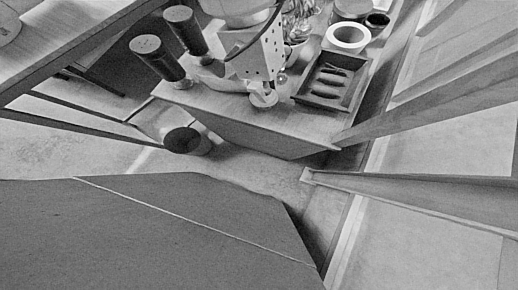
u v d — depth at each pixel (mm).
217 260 247
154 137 1261
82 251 187
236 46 194
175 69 339
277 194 1128
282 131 374
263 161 1196
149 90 1382
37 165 1210
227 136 883
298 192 1130
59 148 1246
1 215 201
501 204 238
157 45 283
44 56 409
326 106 345
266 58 213
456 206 287
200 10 1642
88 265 172
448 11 754
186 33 324
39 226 203
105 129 1286
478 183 264
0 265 145
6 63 404
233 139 932
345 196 724
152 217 312
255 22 181
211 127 742
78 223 231
